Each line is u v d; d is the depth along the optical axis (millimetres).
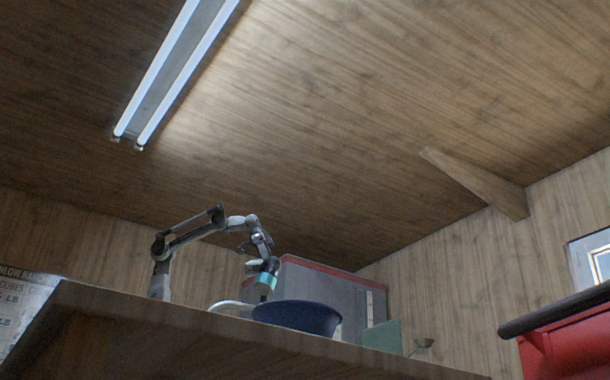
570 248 2969
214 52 2454
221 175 3348
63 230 3640
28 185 3546
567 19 2225
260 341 859
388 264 4241
